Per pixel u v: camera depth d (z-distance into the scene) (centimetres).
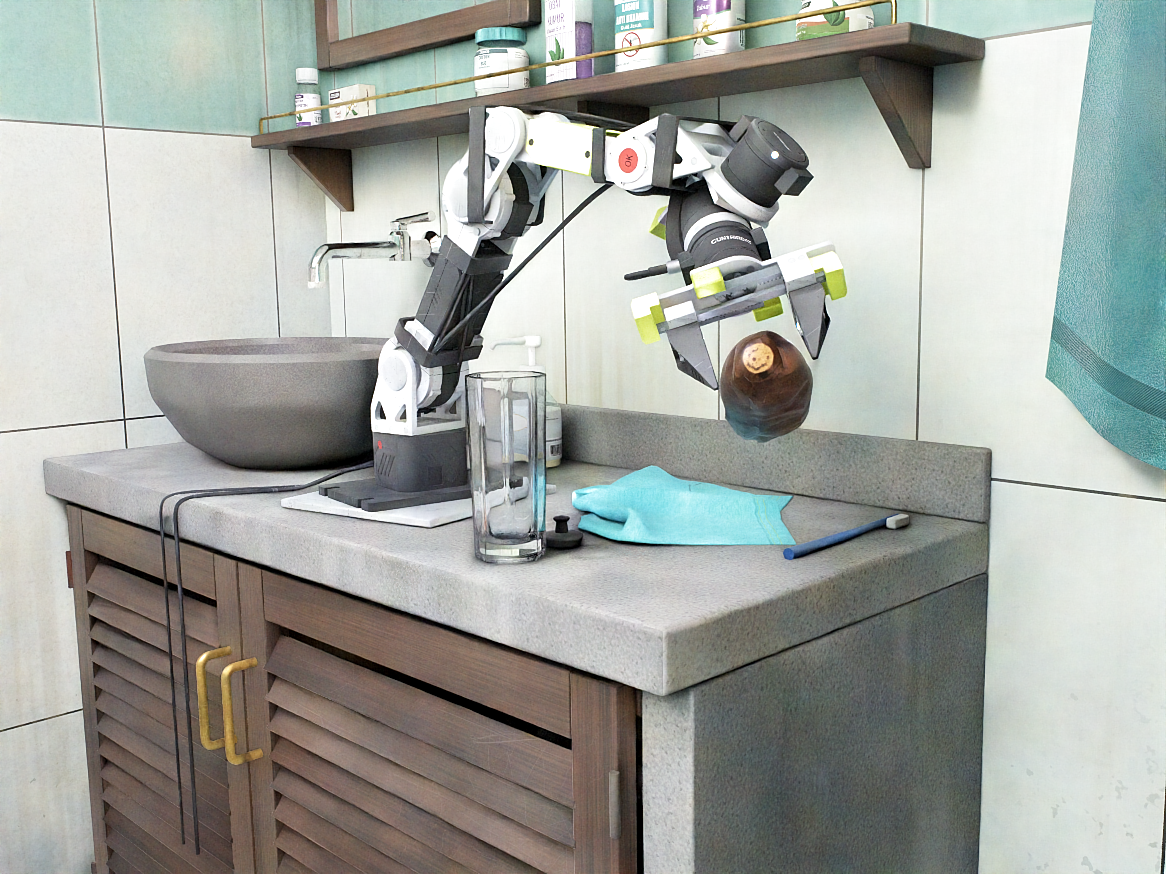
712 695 85.7
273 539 118.1
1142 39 93.5
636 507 115.6
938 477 114.4
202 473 146.6
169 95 168.6
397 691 109.2
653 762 87.6
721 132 102.6
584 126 107.0
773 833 92.7
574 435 150.1
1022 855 114.5
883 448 118.3
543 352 155.1
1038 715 111.7
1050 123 104.7
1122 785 106.8
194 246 173.2
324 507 120.8
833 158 120.8
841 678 97.4
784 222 125.9
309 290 187.1
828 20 108.6
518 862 98.4
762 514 114.9
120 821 158.2
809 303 90.4
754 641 88.6
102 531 150.6
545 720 92.5
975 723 114.5
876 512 117.6
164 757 146.1
